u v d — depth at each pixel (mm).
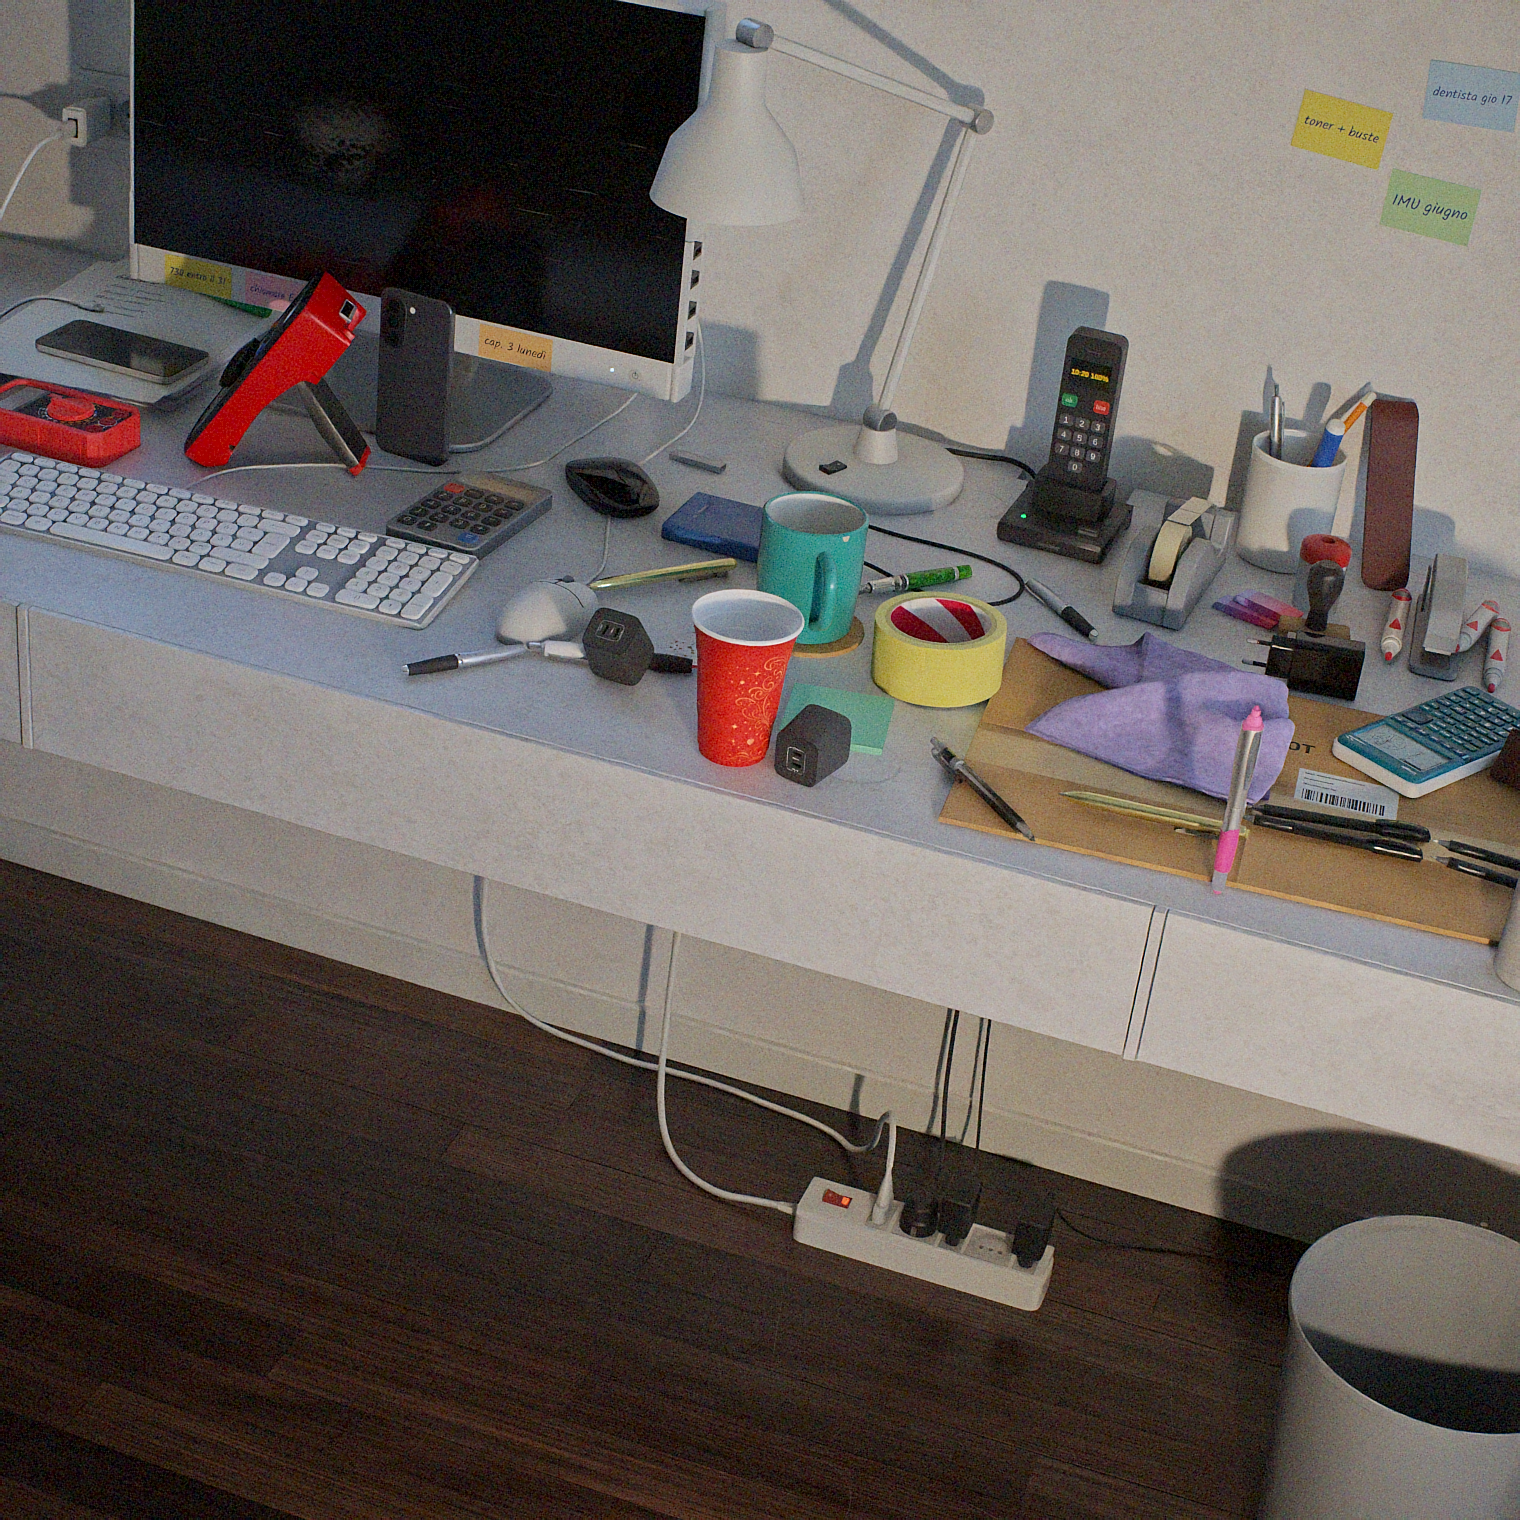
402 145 2294
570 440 2390
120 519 2145
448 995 2948
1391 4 2150
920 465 2366
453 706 1956
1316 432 2338
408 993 2943
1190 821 1881
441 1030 2891
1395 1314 2324
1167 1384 2513
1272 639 2096
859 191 2382
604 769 1909
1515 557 2326
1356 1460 2120
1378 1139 2641
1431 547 2349
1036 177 2321
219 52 2316
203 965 2950
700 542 2218
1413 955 1788
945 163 2343
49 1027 2824
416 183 2305
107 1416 2342
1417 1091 1802
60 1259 2513
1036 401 2415
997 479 2406
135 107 2371
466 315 2346
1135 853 1859
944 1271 2600
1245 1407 2494
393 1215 2620
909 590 2193
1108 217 2315
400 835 1998
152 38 2333
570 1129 2765
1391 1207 2671
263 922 2995
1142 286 2333
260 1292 2504
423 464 2316
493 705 1962
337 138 2313
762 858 1897
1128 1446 2436
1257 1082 1842
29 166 2665
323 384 2280
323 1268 2542
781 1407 2440
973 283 2385
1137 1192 2756
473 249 2315
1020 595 2205
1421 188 2209
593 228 2265
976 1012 1895
